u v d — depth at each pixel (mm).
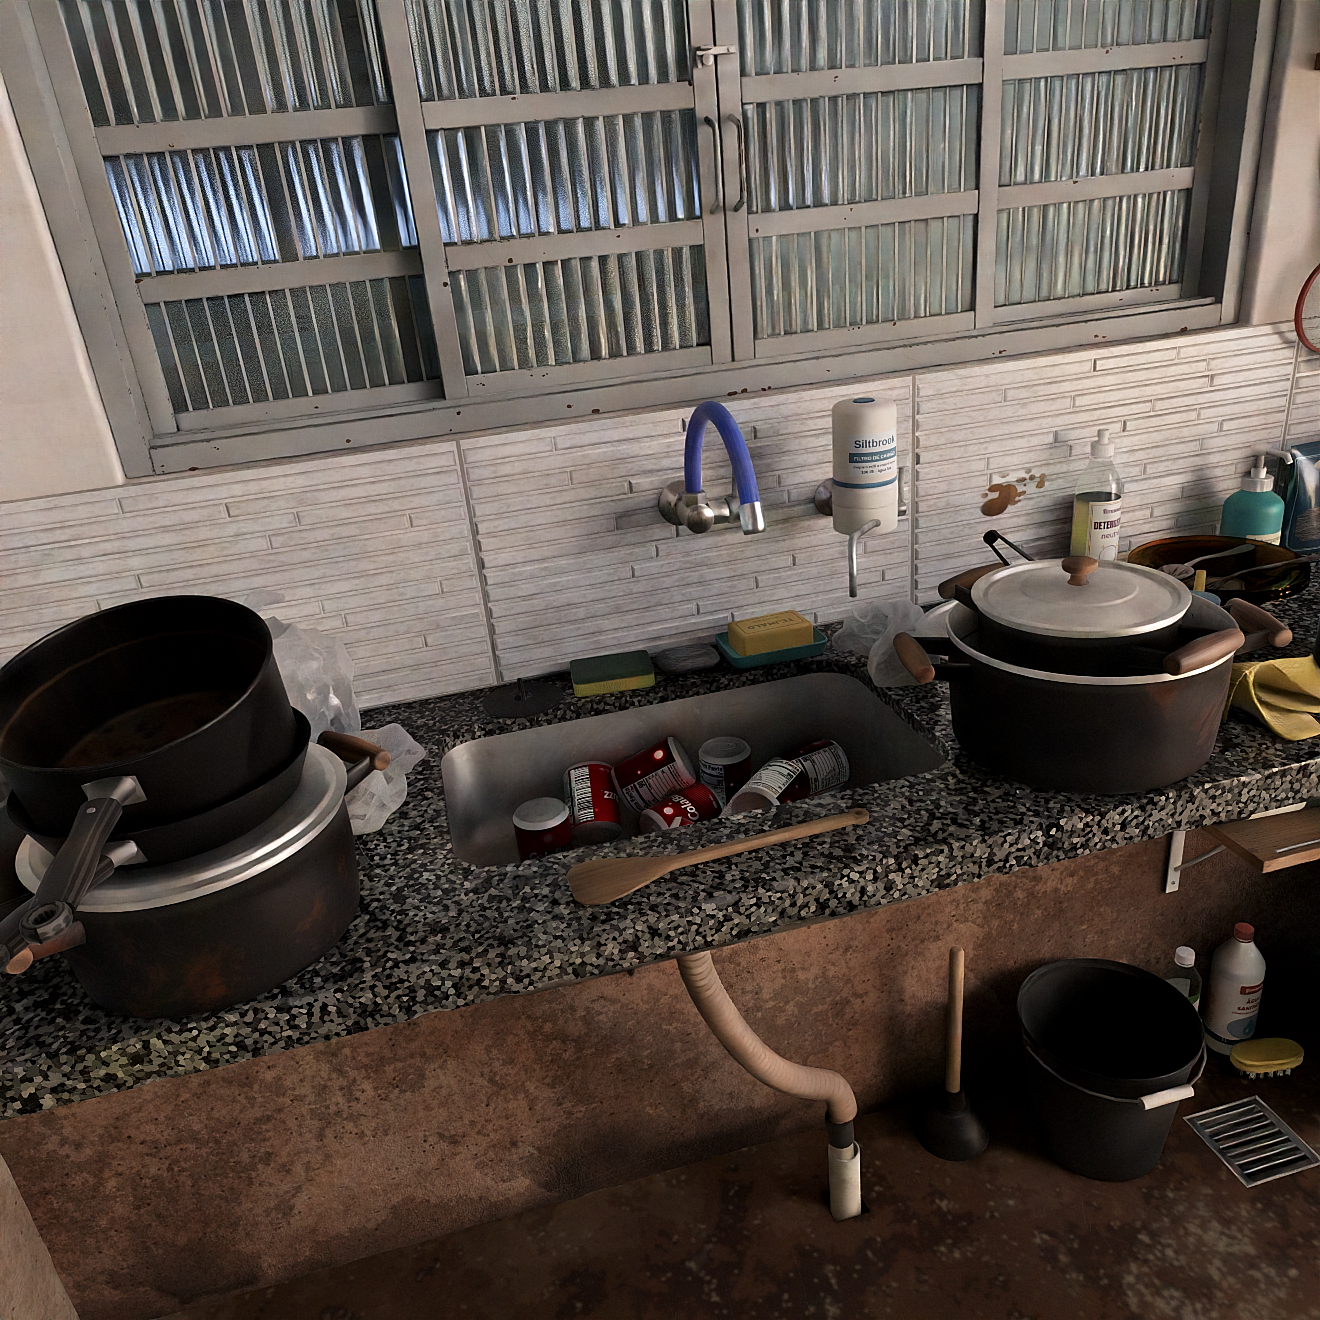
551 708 1330
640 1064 1730
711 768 1339
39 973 937
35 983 925
